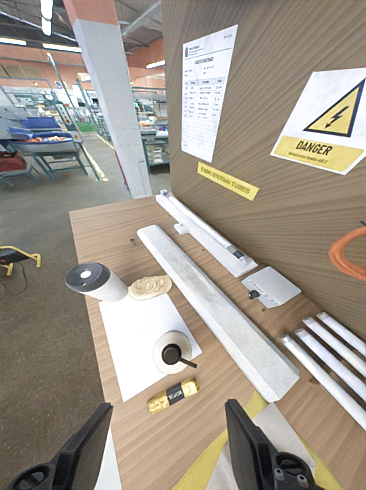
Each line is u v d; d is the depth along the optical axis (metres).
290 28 0.229
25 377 0.857
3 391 0.815
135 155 1.044
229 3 0.275
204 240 0.555
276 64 0.261
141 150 1.035
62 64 7.114
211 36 0.326
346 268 0.255
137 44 10.407
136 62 12.930
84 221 0.682
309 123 0.261
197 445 0.248
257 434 0.063
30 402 0.789
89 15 0.569
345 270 0.259
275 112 0.294
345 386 0.306
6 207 2.121
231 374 0.314
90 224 0.667
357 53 0.193
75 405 0.785
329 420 0.272
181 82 0.455
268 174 0.364
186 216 0.665
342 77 0.211
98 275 0.294
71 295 1.216
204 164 0.543
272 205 0.394
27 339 0.990
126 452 0.242
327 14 0.198
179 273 0.445
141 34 9.679
